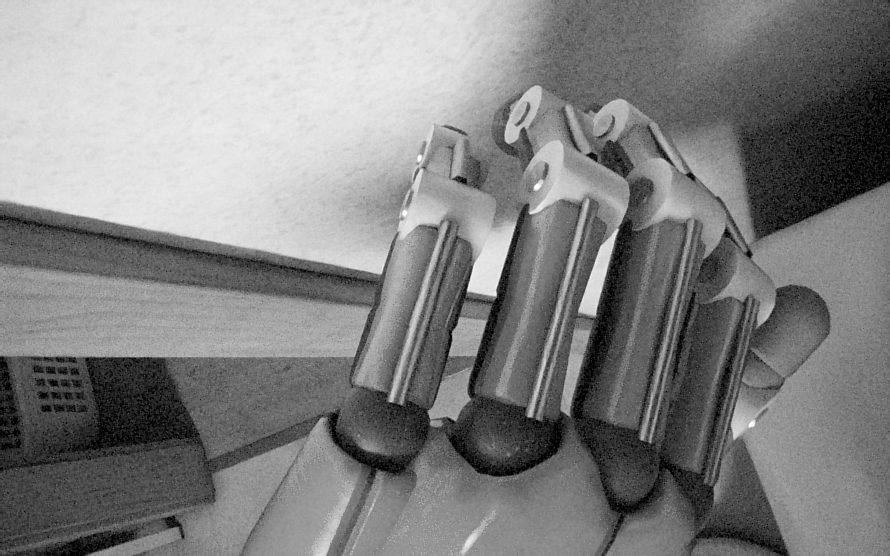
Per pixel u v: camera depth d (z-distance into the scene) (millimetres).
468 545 72
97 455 1428
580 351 1186
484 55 256
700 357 92
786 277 320
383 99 262
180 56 199
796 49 345
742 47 322
